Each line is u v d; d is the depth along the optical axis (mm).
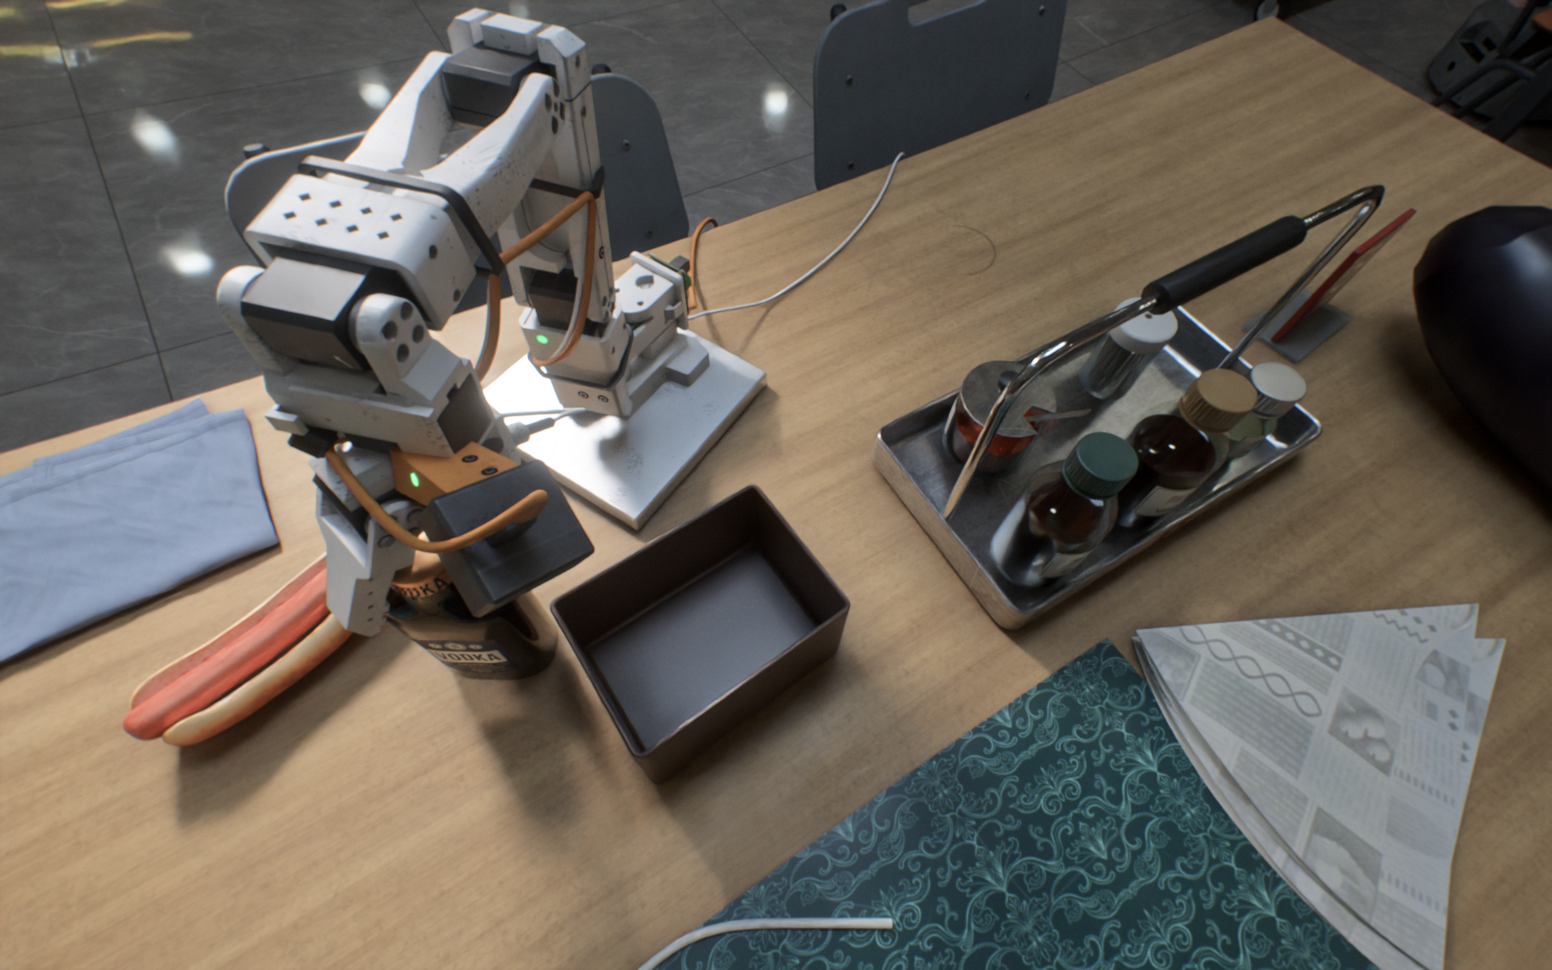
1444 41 2364
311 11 2103
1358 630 485
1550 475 533
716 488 521
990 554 502
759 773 422
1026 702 453
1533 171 766
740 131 1978
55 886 383
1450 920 411
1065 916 396
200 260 1602
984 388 496
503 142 288
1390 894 409
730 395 546
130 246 1608
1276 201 729
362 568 303
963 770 429
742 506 446
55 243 1597
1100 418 571
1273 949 396
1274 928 401
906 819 414
